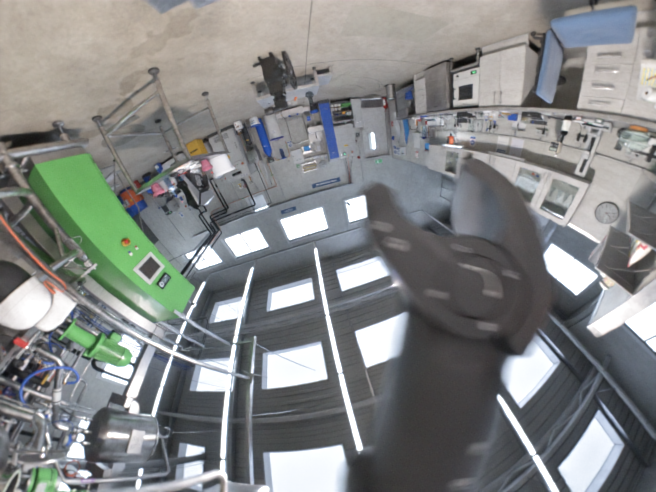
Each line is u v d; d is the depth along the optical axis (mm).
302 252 6932
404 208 6940
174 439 1646
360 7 587
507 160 1561
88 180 458
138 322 955
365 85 2708
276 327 4858
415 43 1092
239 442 2049
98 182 551
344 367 3745
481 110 1375
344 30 870
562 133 665
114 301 759
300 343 4482
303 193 5413
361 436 2252
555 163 1047
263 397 3124
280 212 5587
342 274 7034
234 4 340
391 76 2234
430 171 6098
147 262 1024
